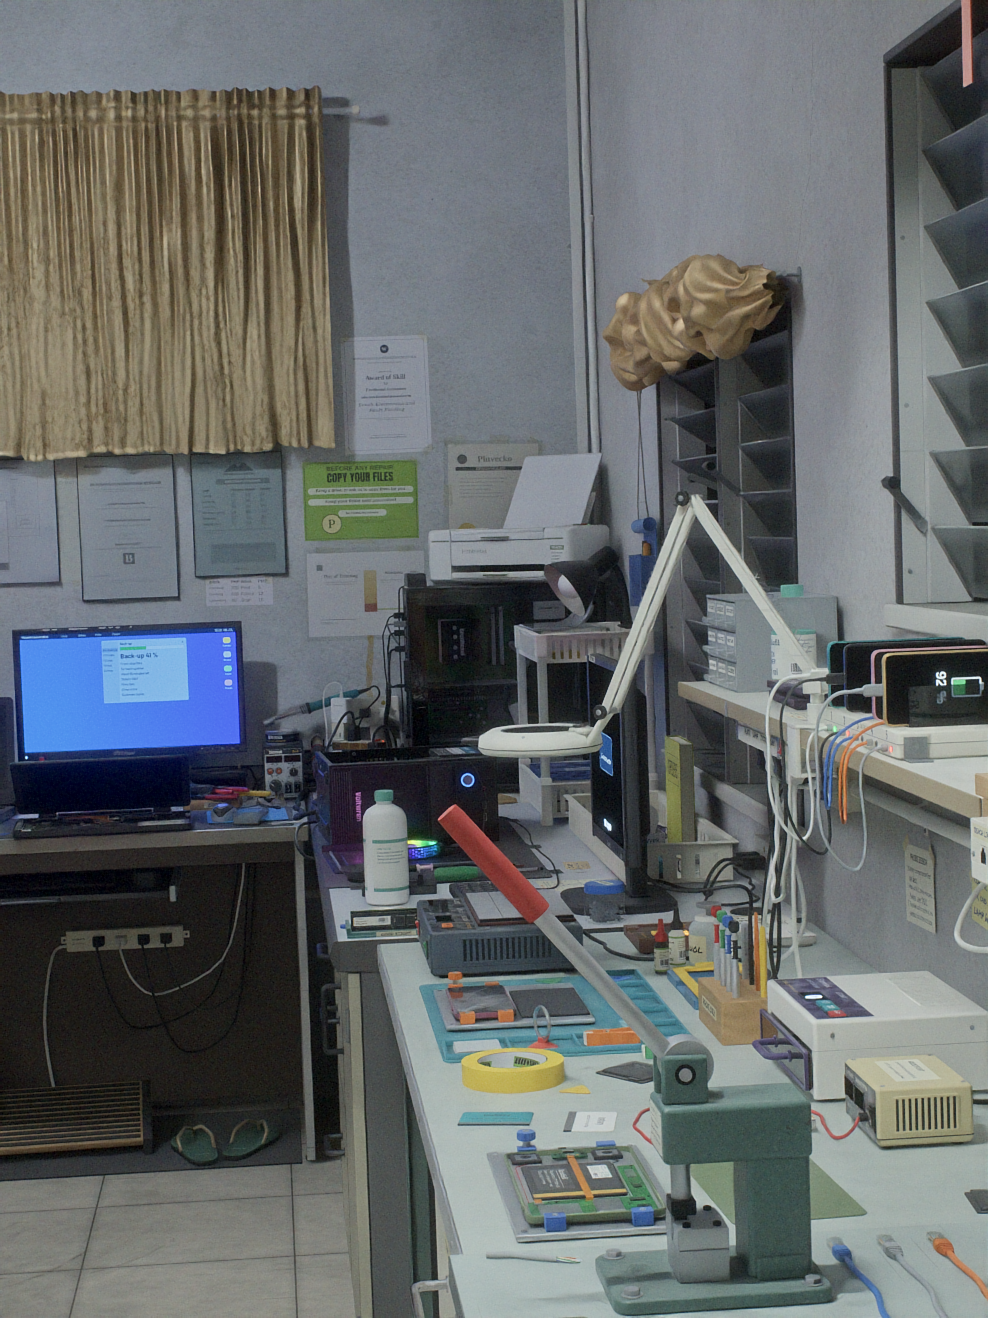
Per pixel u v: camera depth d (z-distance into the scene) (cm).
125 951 548.8
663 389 471.5
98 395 543.7
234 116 539.7
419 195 552.5
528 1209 207.2
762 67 364.7
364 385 553.9
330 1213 469.7
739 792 402.6
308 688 557.0
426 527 557.4
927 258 293.2
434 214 553.1
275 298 545.6
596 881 359.7
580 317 556.6
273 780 540.9
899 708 235.8
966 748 233.2
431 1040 281.4
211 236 542.2
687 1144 179.3
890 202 293.8
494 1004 290.0
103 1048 549.7
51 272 540.3
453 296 554.7
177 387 544.5
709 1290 178.6
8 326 539.9
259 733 556.6
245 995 552.1
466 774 446.7
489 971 318.4
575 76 553.1
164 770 503.9
